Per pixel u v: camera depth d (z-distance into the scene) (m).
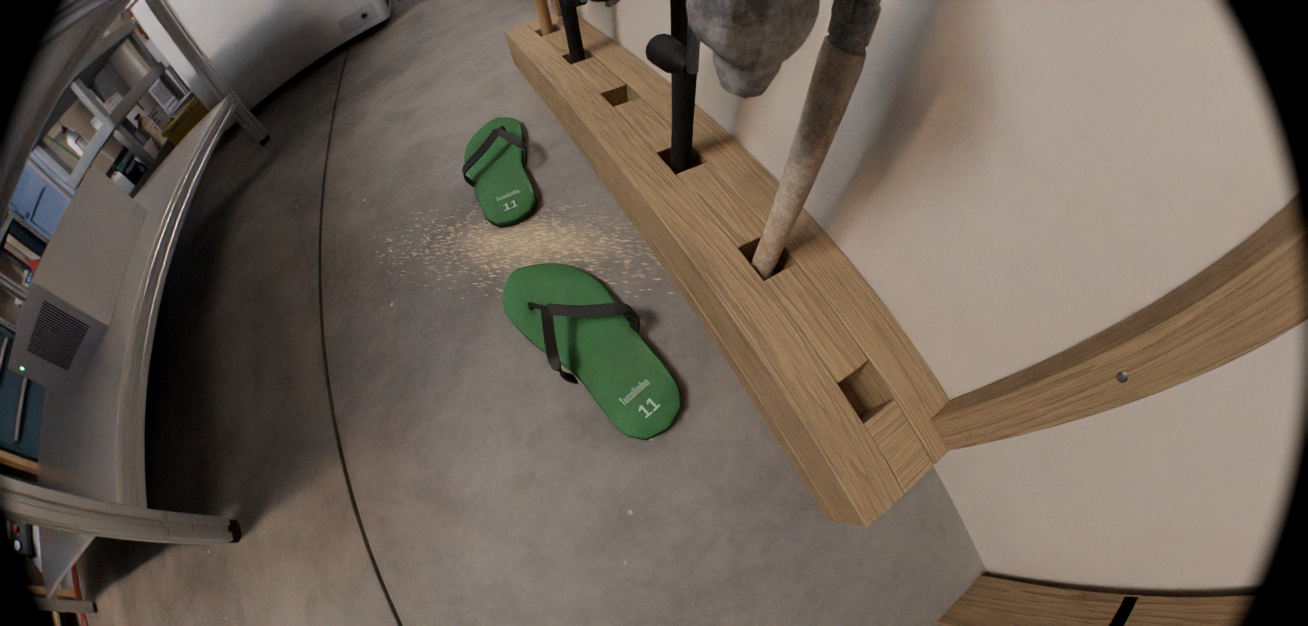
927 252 0.274
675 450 0.401
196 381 0.454
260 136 0.743
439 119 0.665
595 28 0.611
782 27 0.123
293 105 0.857
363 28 0.953
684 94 0.344
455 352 0.456
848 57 0.161
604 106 0.492
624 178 0.446
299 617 0.303
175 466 0.379
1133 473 0.117
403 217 0.557
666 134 0.462
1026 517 0.235
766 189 0.417
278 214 0.610
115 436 0.176
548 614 0.332
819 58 0.176
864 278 0.367
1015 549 0.253
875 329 0.344
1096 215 0.119
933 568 0.319
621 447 0.404
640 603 0.336
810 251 0.381
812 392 0.323
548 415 0.421
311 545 0.351
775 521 0.364
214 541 0.289
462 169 0.534
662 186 0.423
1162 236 0.078
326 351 0.465
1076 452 0.172
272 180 0.673
